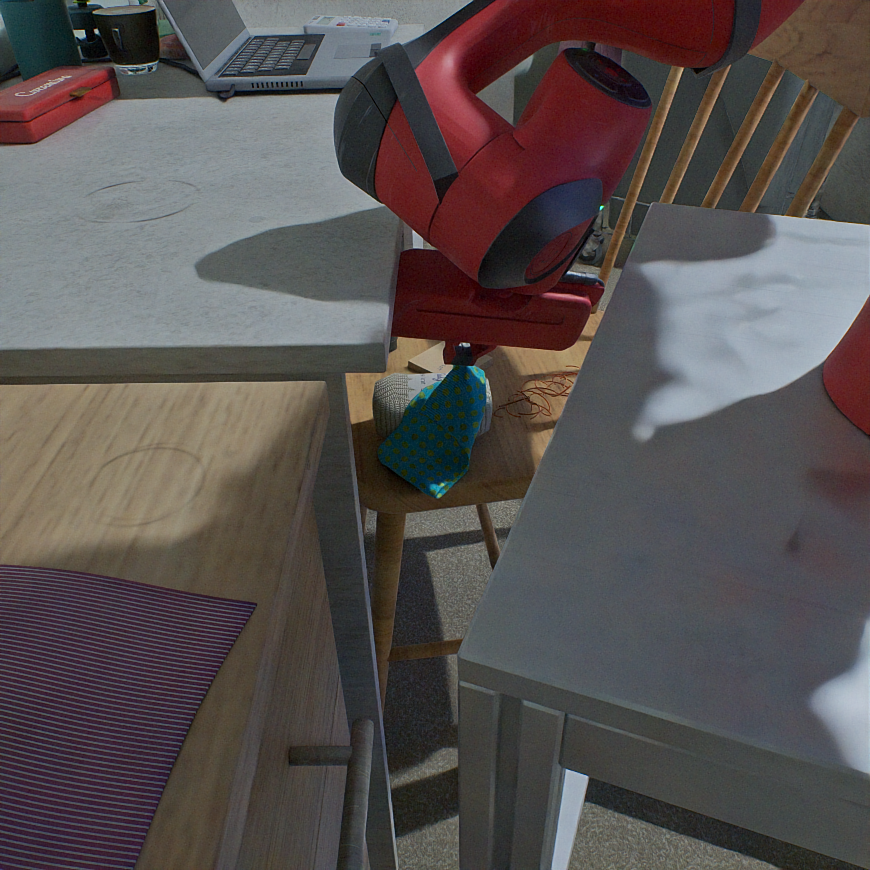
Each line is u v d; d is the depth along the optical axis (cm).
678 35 53.4
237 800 24.8
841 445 36.4
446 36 52.1
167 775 24.7
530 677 26.6
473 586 128.5
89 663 28.2
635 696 25.8
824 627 27.9
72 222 63.2
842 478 34.5
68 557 32.6
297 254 57.2
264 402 41.7
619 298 48.8
